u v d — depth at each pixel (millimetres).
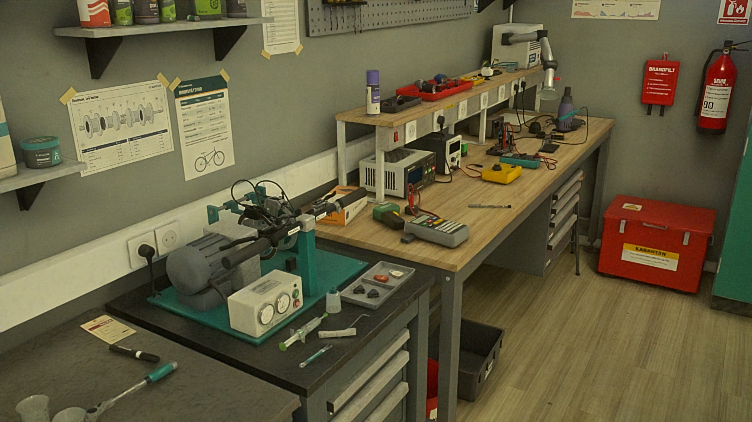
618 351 2916
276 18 2007
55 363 1356
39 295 1411
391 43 2677
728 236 3060
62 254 1483
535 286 3543
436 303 2952
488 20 3590
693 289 3385
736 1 3212
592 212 3885
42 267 1415
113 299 1630
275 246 1434
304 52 2167
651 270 3478
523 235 3004
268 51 2004
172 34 1662
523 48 3403
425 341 1815
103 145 1542
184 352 1393
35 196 1350
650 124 3633
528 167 2737
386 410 1687
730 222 3035
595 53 3674
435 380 2451
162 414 1193
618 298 3403
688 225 3340
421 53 2938
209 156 1863
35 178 1266
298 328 1487
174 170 1757
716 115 3294
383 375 1643
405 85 2859
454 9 3123
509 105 3990
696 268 3340
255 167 2056
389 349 1631
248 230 1614
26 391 1263
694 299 3387
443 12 3021
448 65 3227
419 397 1858
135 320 1550
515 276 3665
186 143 1775
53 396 1247
